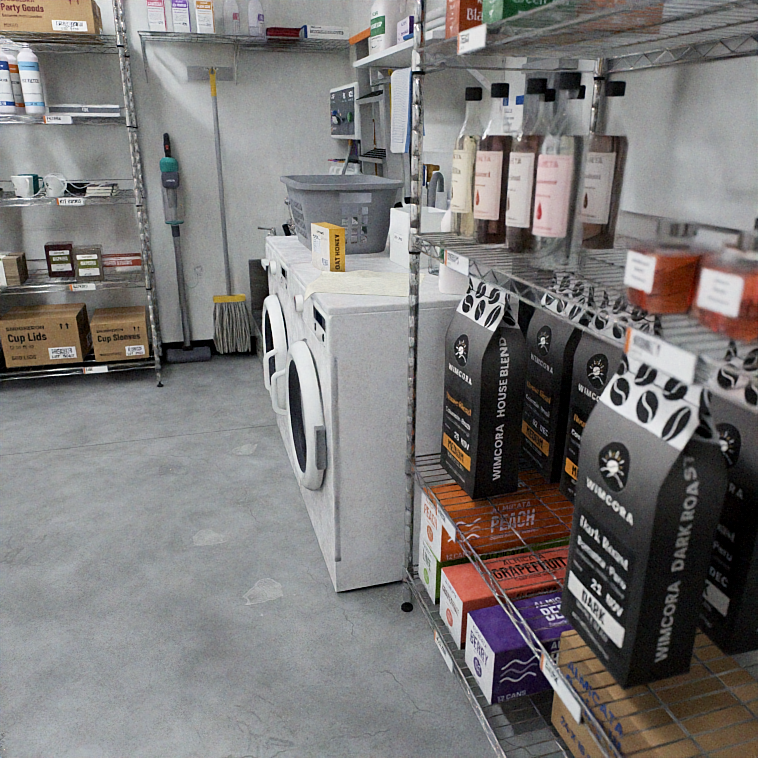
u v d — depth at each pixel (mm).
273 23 3434
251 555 2061
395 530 1858
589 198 1208
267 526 2213
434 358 1713
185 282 3720
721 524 1017
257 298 3882
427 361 1711
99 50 3251
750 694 1102
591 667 1157
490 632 1356
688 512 882
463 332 1445
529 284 982
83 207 3468
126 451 2732
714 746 1008
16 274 3109
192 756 1394
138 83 3352
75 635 1729
